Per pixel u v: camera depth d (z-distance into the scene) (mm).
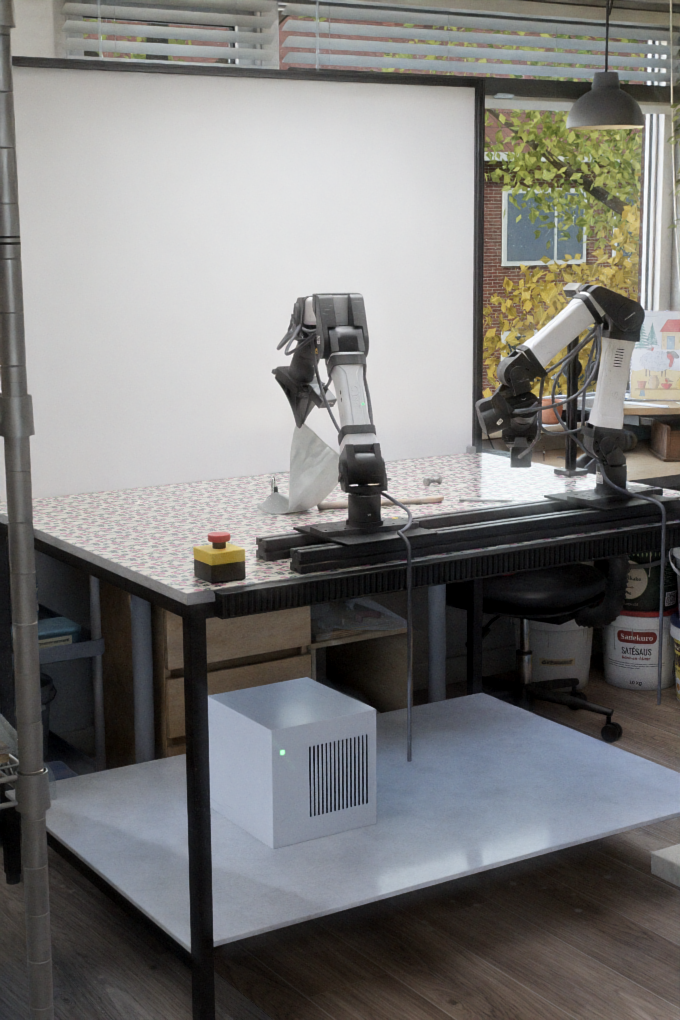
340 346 3008
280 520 3286
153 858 3205
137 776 3676
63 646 3816
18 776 1578
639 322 3162
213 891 3046
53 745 4204
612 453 3202
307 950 3295
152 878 3108
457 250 4093
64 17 4200
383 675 4455
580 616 4504
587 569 4657
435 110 3993
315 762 3268
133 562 2896
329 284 3901
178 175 3641
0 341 1505
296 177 3807
